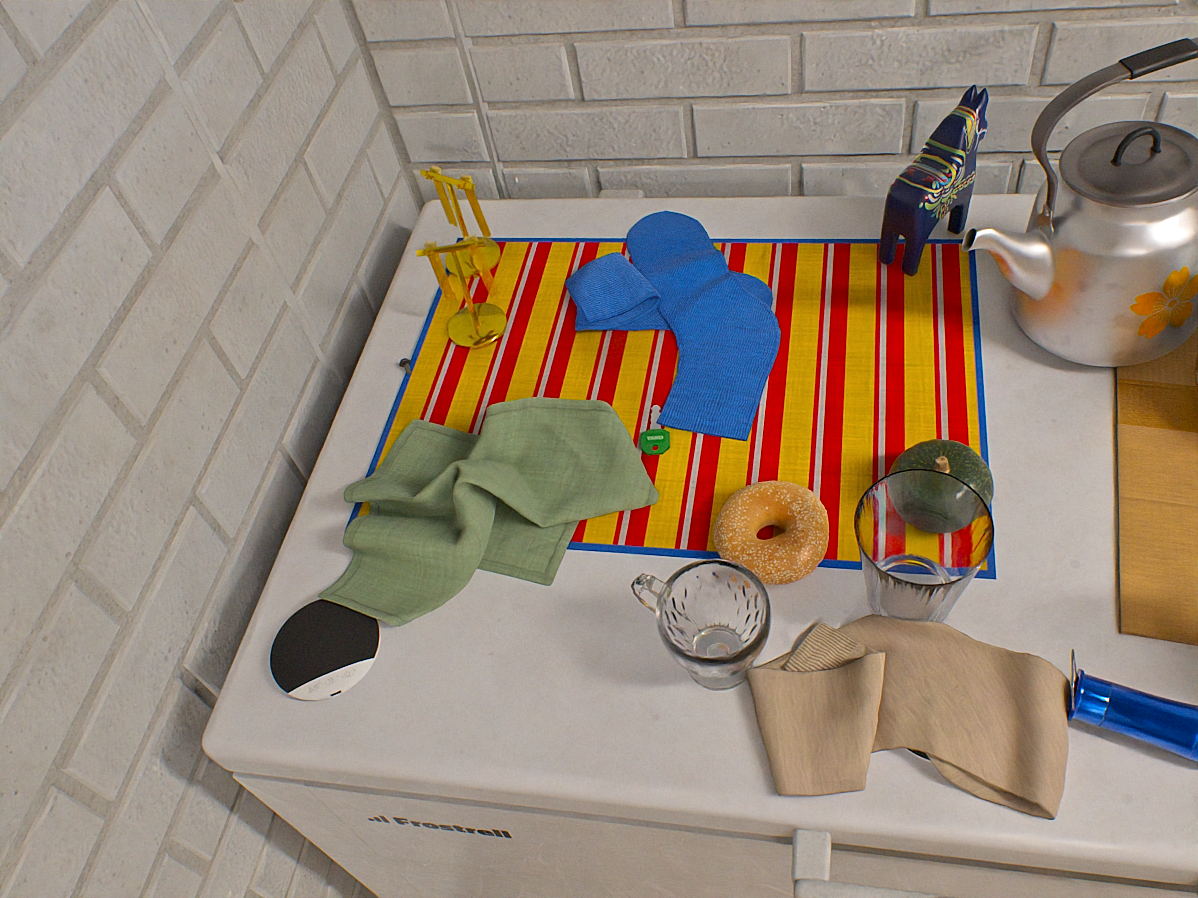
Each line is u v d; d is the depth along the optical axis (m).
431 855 0.869
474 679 0.721
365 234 1.088
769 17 0.962
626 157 1.118
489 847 0.817
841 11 0.947
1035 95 0.987
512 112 1.096
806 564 0.717
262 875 0.938
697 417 0.833
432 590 0.767
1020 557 0.720
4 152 0.613
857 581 0.727
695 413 0.836
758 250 0.951
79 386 0.689
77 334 0.679
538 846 0.792
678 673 0.702
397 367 0.926
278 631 0.769
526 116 1.096
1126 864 0.602
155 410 0.768
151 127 0.744
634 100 1.064
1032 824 0.610
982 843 0.616
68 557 0.680
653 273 0.939
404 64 1.067
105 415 0.709
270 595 0.790
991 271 0.896
